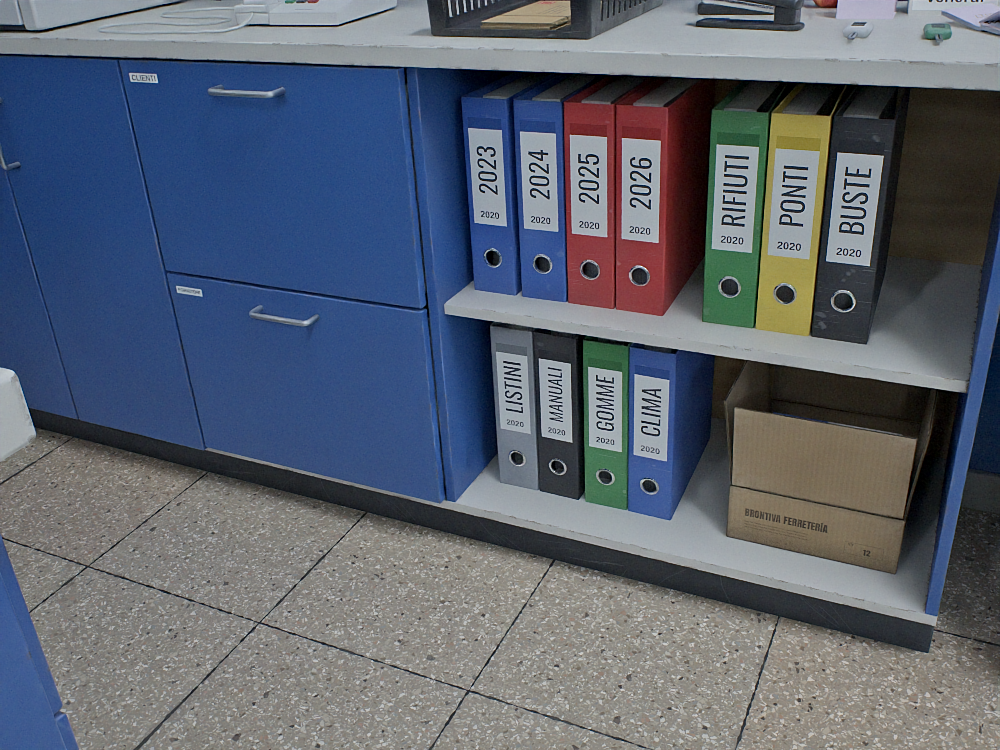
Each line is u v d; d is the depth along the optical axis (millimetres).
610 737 1409
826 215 1333
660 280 1483
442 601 1688
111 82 1642
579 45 1297
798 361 1373
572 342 1602
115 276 1855
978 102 1516
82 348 1997
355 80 1435
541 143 1468
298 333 1714
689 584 1661
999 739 1366
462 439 1742
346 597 1710
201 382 1883
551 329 1528
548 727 1431
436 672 1541
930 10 1372
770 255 1392
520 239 1557
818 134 1290
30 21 1695
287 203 1594
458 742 1415
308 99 1486
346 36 1474
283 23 1595
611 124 1407
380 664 1562
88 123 1707
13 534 1927
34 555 1863
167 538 1890
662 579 1682
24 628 477
